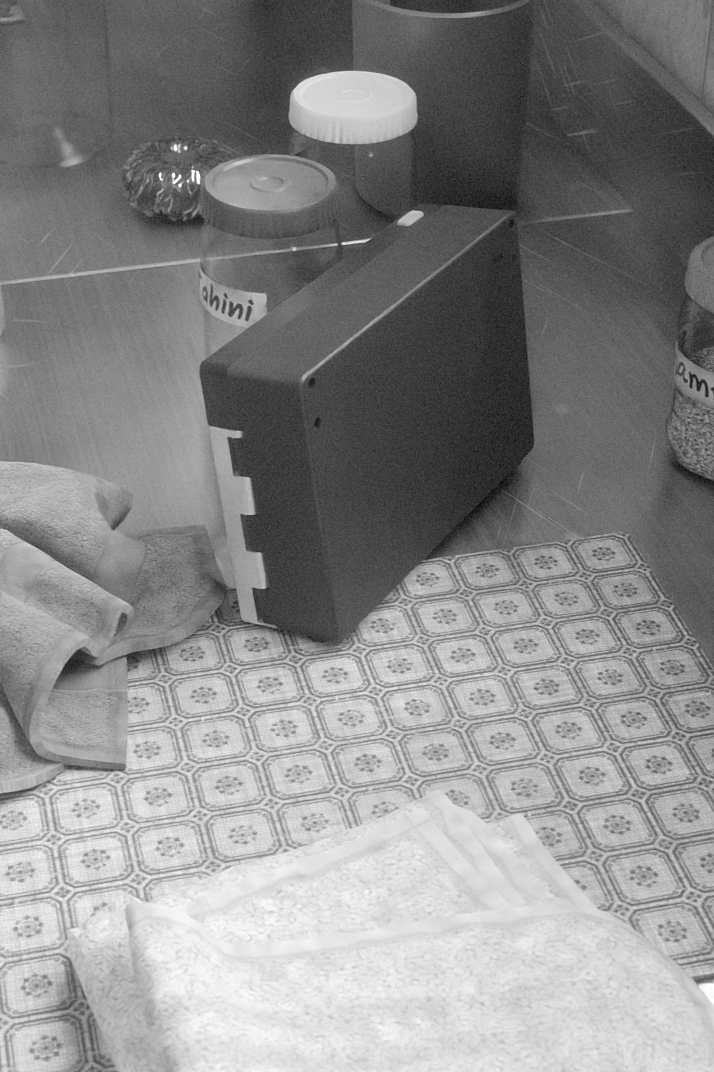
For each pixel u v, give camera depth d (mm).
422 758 754
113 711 766
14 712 746
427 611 833
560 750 759
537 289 1085
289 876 660
